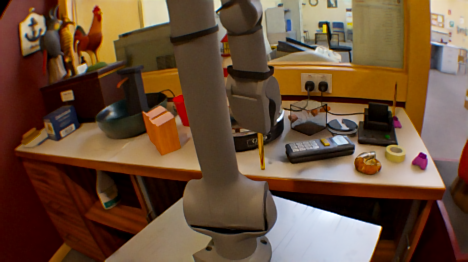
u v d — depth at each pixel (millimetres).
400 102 953
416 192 528
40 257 1119
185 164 677
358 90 964
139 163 700
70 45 996
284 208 505
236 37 424
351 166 617
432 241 757
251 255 383
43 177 983
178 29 214
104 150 797
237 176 326
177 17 207
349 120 778
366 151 671
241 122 556
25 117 1035
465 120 2770
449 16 7918
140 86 895
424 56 820
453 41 8411
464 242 584
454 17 7850
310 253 405
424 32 774
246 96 504
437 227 734
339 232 438
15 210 968
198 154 298
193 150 741
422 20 753
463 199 696
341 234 434
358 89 962
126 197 1154
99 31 923
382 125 724
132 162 708
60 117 925
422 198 531
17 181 997
